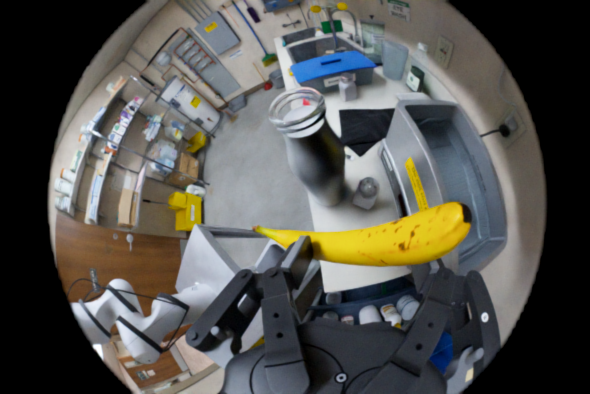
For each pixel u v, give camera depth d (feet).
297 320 0.186
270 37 3.604
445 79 0.601
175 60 2.854
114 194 2.230
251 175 5.214
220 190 5.612
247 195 5.082
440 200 0.414
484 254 0.266
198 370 4.131
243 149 5.672
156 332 0.443
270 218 4.608
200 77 4.438
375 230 0.242
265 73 5.630
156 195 4.256
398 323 1.202
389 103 1.166
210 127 6.586
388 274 0.908
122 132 1.853
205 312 0.165
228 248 4.911
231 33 2.742
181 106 4.501
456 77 0.425
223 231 2.032
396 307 1.716
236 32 2.903
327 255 0.348
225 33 2.637
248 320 0.211
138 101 2.299
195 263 1.511
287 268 0.261
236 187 5.337
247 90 6.440
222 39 2.882
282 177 4.777
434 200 0.461
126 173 2.791
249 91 6.545
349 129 1.231
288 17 2.636
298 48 2.174
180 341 5.093
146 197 3.743
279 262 0.297
